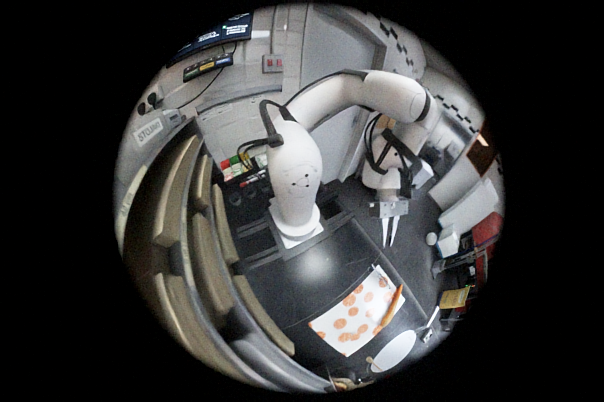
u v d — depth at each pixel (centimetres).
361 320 19.7
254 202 43.7
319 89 14.2
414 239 126.1
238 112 37.1
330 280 29.3
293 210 19.3
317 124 20.1
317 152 12.9
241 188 47.4
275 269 30.2
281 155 11.5
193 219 18.9
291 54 23.2
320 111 17.3
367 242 37.3
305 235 27.1
